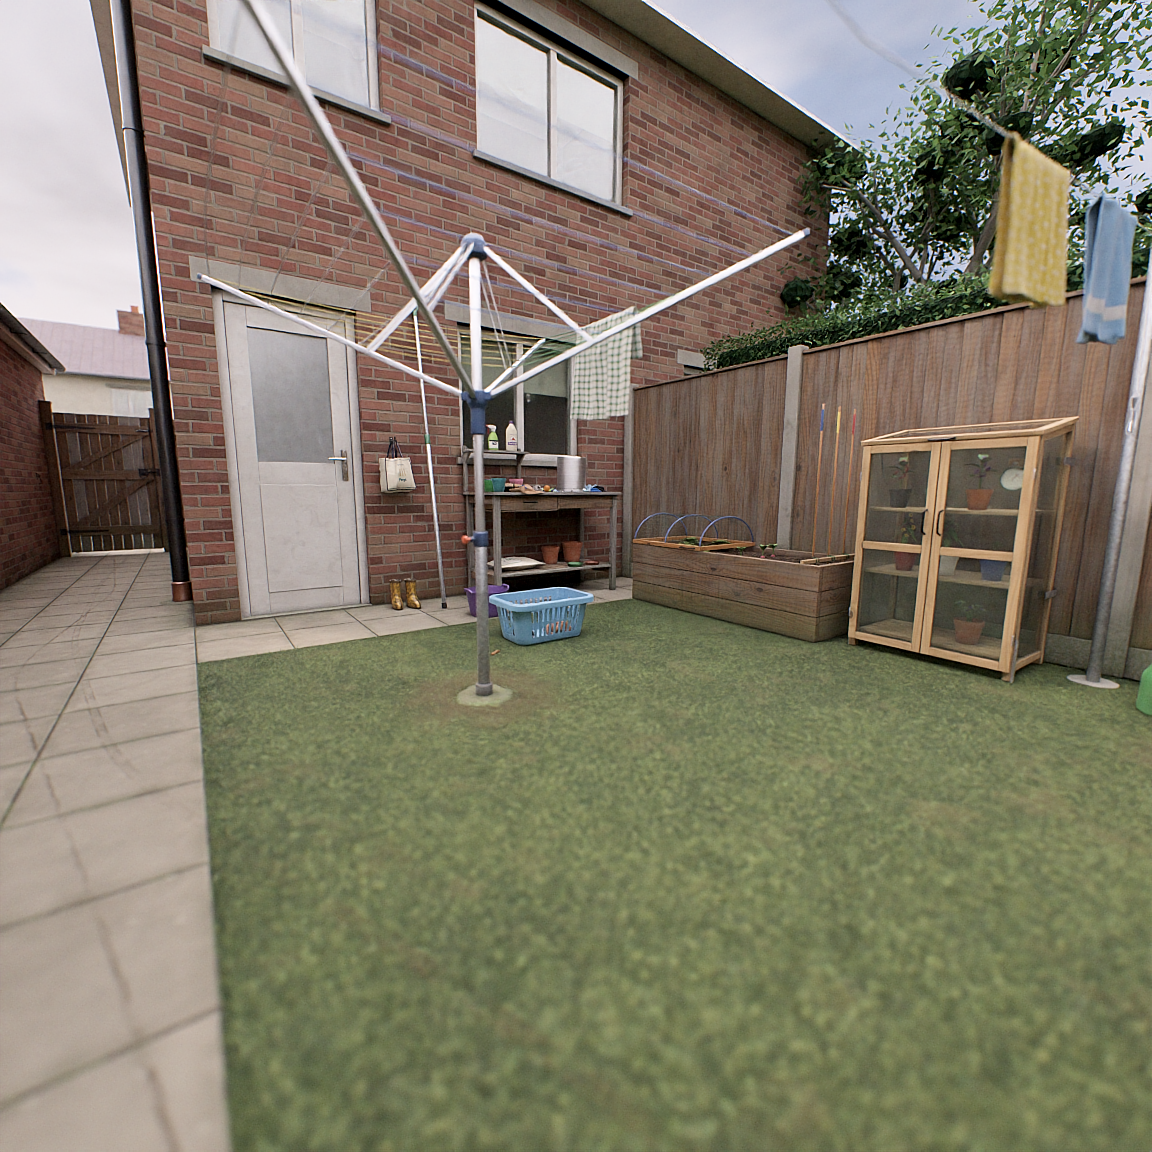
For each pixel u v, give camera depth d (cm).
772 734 196.7
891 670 266.2
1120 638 254.4
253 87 327.8
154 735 193.9
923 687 243.6
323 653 291.2
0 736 192.3
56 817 145.3
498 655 288.8
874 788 161.2
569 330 477.3
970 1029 88.7
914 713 215.3
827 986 96.6
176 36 304.6
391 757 179.1
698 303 562.4
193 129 314.3
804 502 384.2
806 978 98.4
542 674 259.6
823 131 604.9
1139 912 113.5
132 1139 73.3
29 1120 75.3
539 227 448.5
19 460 554.1
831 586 315.2
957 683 248.7
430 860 129.5
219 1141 73.2
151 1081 80.6
